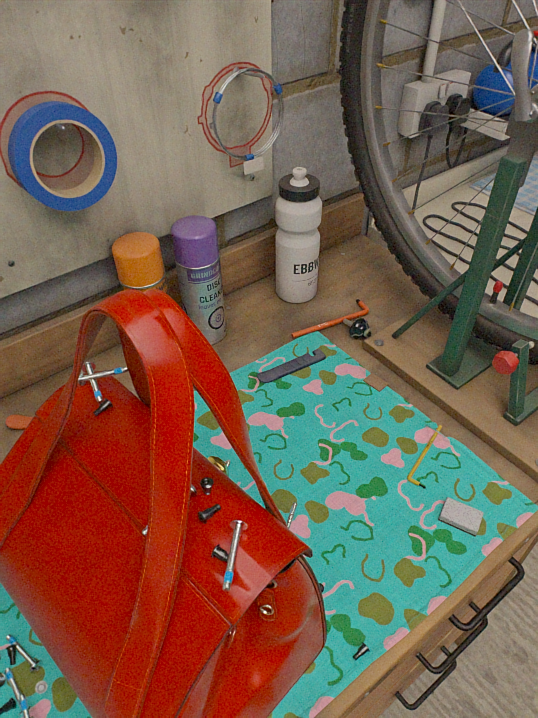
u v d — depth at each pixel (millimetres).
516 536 628
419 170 1139
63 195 604
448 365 765
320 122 898
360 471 693
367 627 557
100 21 578
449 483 679
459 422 748
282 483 682
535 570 1512
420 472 690
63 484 475
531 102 514
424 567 602
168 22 621
